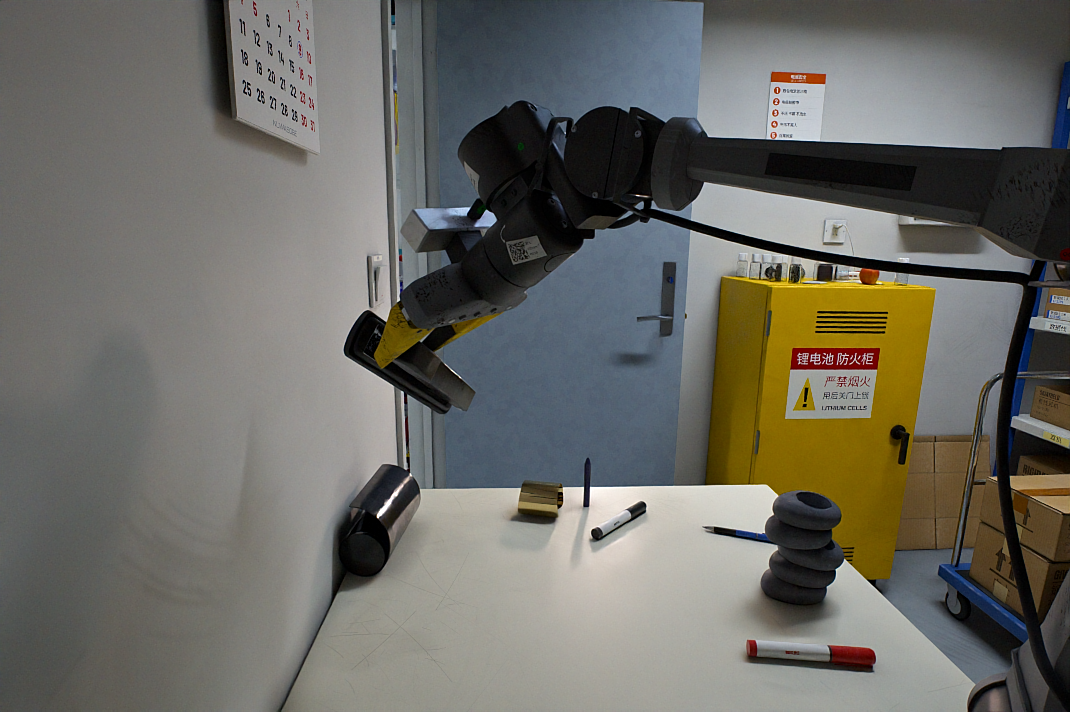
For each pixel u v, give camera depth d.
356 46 0.861
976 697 0.351
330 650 0.640
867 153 0.291
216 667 0.444
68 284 0.293
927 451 2.407
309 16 0.615
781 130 2.136
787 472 1.949
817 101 2.121
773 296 1.818
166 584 0.379
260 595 0.528
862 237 2.242
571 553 0.849
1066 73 2.105
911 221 2.168
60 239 0.287
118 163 0.331
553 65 1.838
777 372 1.872
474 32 1.804
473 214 0.471
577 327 2.022
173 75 0.386
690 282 2.242
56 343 0.285
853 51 2.093
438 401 0.641
